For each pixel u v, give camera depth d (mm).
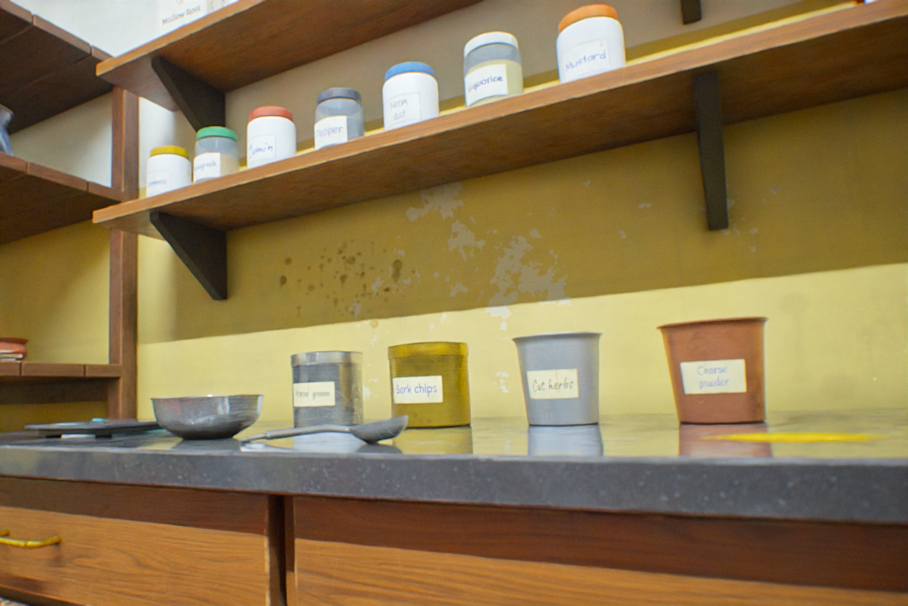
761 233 812
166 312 1365
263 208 1142
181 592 580
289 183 1013
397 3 1040
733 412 596
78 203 1395
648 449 408
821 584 340
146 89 1295
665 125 834
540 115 792
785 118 809
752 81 716
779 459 336
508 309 978
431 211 1061
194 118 1244
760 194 816
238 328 1256
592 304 914
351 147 904
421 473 442
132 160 1435
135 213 1139
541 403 700
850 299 757
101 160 1530
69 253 1563
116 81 1256
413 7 1052
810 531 345
